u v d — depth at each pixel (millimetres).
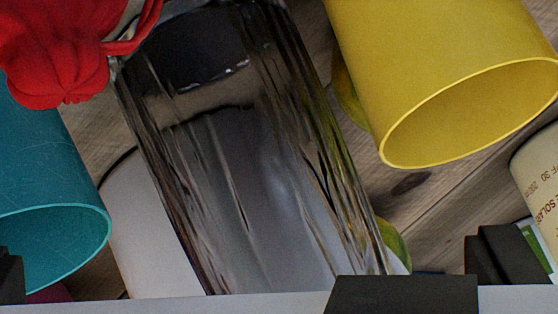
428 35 575
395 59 579
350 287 151
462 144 634
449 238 1063
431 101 640
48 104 428
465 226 1053
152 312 149
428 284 151
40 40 423
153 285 737
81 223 580
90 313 150
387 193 941
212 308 150
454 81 565
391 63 581
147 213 742
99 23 436
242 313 148
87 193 542
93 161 751
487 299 150
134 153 751
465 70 566
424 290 148
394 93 578
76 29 430
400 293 147
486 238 216
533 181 947
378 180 917
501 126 632
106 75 433
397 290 149
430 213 1004
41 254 589
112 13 440
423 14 578
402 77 576
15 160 530
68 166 543
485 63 566
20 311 152
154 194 741
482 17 576
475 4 579
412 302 144
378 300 145
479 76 639
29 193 525
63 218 586
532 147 944
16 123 540
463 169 955
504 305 148
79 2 432
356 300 145
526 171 951
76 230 582
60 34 426
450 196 990
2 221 594
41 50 420
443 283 151
